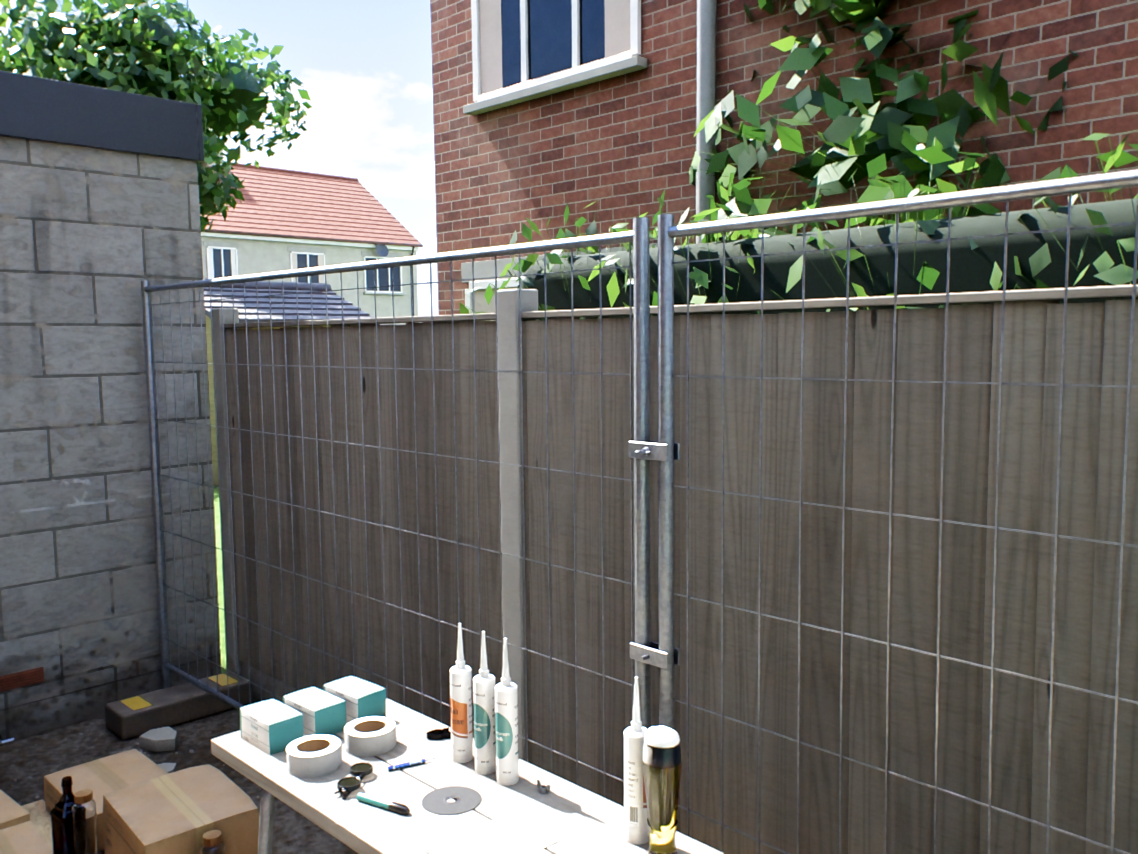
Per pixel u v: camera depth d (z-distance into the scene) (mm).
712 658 2651
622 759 2938
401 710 2543
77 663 4412
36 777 3892
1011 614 2069
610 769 2973
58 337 4272
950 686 2176
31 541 4249
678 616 2736
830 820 2428
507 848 1853
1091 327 1918
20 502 4209
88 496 4399
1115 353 1887
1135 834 1936
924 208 1789
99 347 4392
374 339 3721
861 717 2340
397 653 3782
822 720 2419
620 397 2832
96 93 4300
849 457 2315
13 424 4171
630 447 2330
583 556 2988
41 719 4324
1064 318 1636
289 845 3330
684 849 1843
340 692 2480
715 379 2573
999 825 2123
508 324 3123
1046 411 1983
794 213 1979
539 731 3199
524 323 3102
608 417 2868
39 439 4245
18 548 4215
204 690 4273
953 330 2108
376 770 2194
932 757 2225
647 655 2335
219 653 4878
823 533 2375
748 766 2593
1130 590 1904
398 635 3755
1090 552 1952
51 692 4346
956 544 2141
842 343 2304
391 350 3645
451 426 3420
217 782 2963
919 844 2263
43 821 3240
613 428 2858
